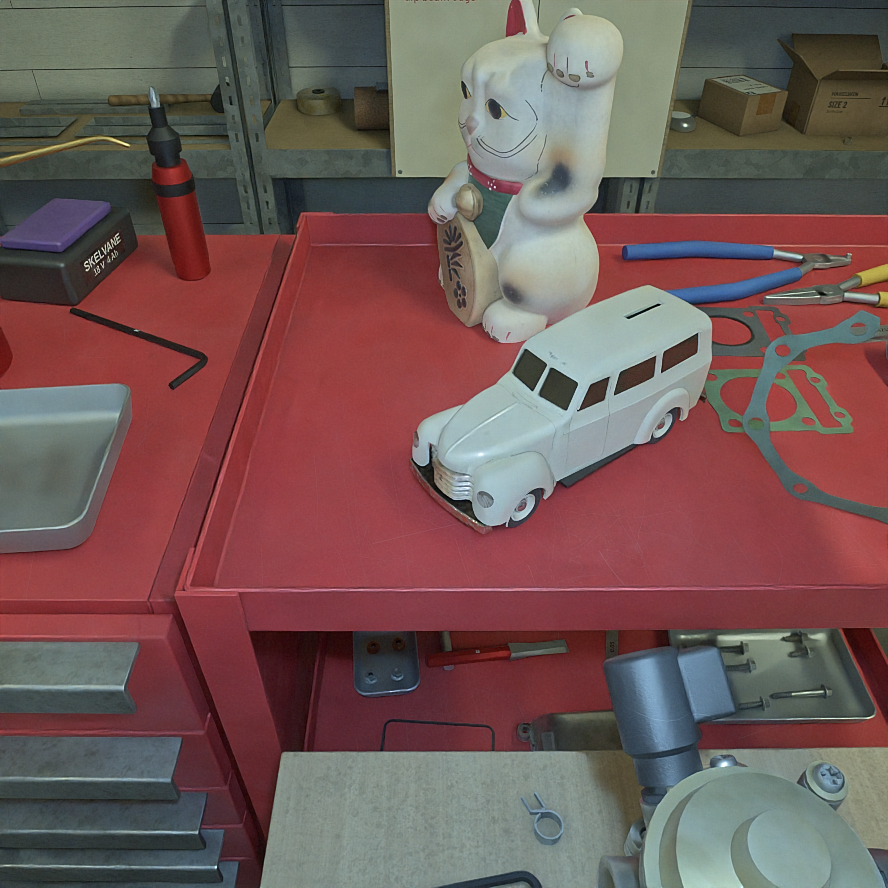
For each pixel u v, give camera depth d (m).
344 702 0.736
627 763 0.374
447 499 0.422
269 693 0.618
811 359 0.556
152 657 0.405
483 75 0.488
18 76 1.976
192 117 1.834
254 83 1.623
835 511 0.438
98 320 0.609
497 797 0.362
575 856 0.341
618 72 1.587
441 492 0.427
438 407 0.512
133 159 1.730
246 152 1.720
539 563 0.408
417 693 0.744
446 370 0.545
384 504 0.442
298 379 0.536
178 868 0.528
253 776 0.473
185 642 0.427
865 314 0.366
